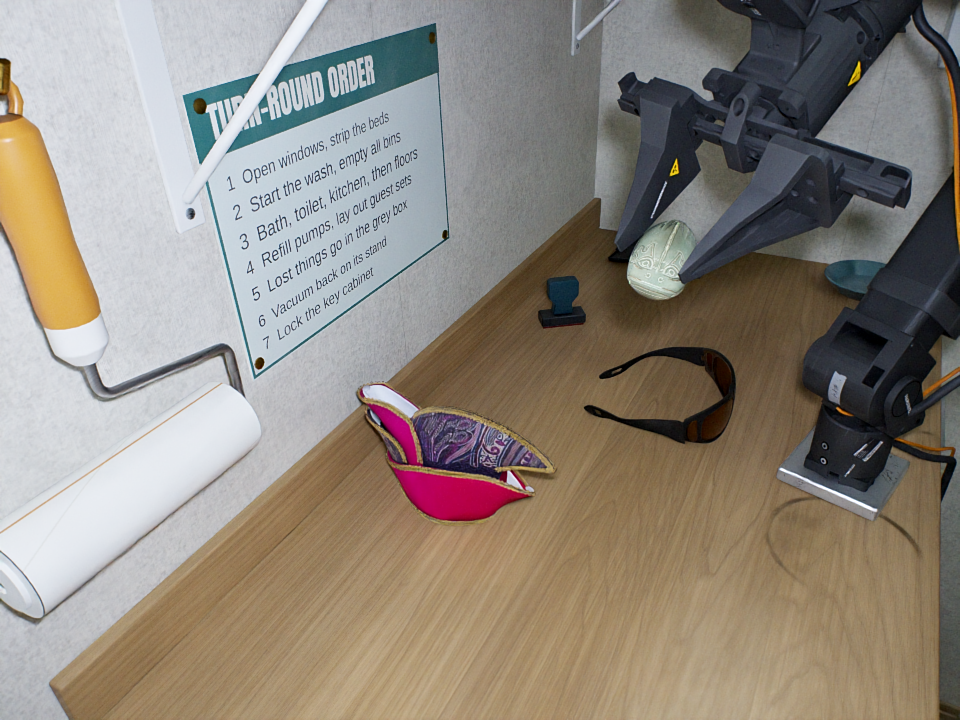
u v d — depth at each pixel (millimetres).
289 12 507
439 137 712
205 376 515
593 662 508
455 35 701
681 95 394
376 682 501
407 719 477
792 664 501
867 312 576
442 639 529
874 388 550
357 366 680
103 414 448
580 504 642
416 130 674
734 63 976
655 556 588
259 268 534
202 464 448
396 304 716
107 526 397
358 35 577
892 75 899
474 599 558
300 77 527
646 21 1002
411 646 525
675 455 694
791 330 885
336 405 665
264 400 576
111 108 407
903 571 566
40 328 400
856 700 477
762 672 497
